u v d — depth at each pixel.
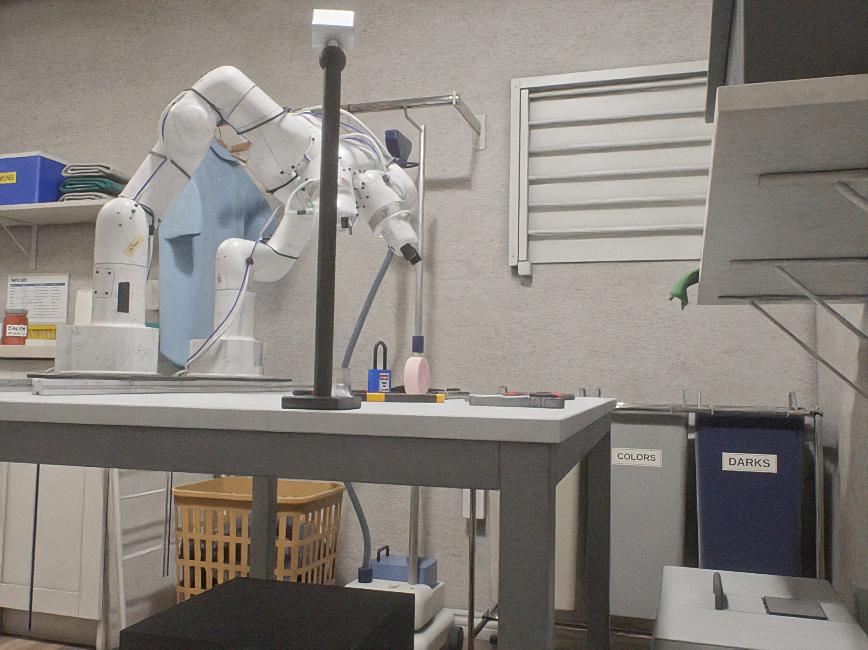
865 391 1.713
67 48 3.322
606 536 1.633
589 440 1.111
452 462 0.709
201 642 0.951
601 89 2.590
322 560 2.394
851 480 1.862
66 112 3.299
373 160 1.496
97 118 3.248
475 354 2.690
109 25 3.264
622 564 2.153
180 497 2.351
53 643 2.475
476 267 2.712
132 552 2.526
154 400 0.918
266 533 1.834
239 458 0.765
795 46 0.571
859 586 1.549
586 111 2.627
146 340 1.240
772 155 0.633
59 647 2.440
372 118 2.871
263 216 2.916
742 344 2.435
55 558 2.450
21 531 2.497
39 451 0.826
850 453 1.873
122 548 2.482
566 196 2.627
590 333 2.578
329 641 0.957
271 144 1.348
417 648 2.238
